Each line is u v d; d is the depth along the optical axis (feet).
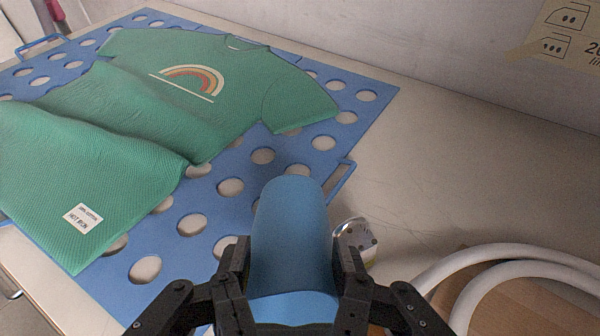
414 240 1.159
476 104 1.654
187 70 1.883
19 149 1.481
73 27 4.095
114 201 1.272
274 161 1.410
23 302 3.780
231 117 1.592
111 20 2.423
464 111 1.620
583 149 1.428
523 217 1.209
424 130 1.536
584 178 1.322
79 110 1.661
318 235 0.688
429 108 1.643
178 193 1.309
